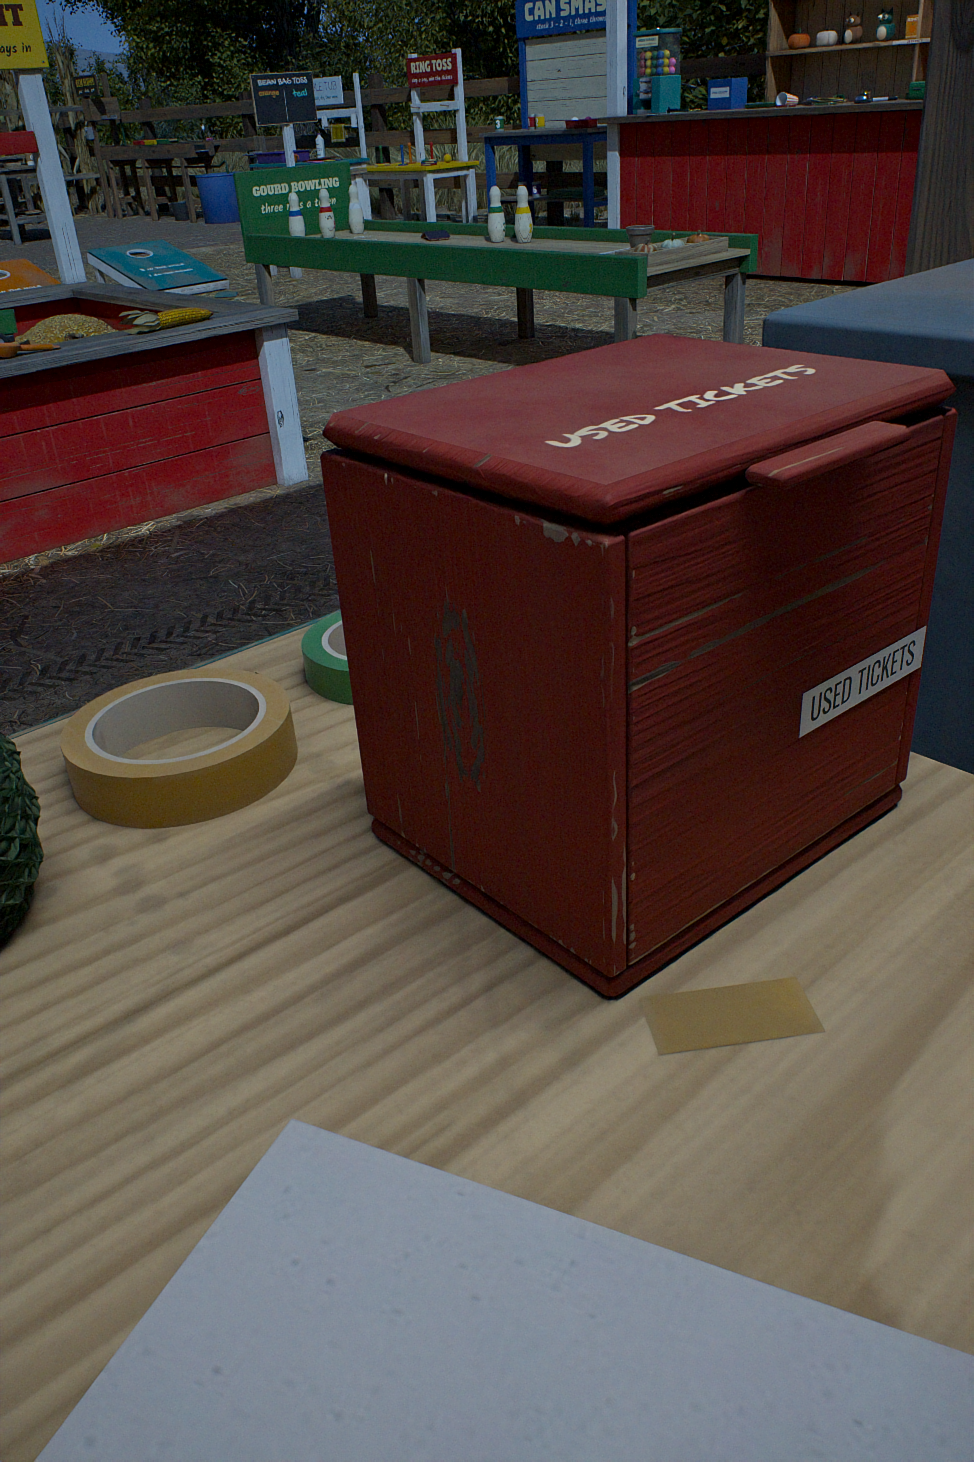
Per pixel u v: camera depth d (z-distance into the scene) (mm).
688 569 297
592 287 4274
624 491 275
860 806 408
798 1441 208
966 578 510
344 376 5059
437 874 403
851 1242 271
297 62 23287
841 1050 324
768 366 374
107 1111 322
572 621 293
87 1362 257
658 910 344
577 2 8801
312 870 418
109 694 504
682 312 5931
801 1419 212
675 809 331
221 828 446
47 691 2411
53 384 3078
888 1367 219
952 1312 254
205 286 7756
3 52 3901
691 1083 317
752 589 319
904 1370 218
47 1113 323
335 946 379
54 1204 295
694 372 373
